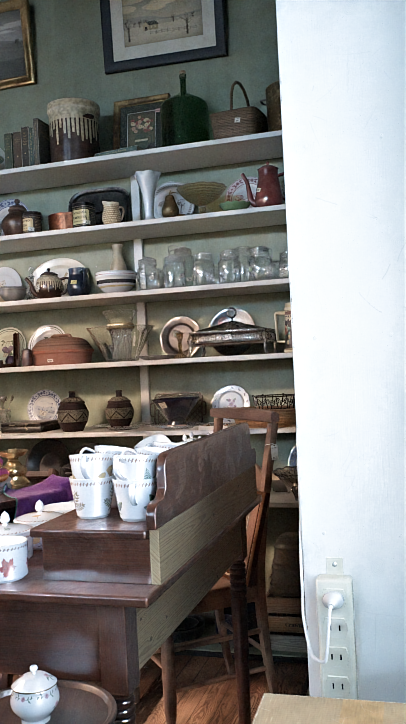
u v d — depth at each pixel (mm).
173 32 3095
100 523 1227
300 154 1045
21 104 3338
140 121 3141
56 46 3284
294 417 2747
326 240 1035
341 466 1032
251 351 3038
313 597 1045
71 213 3012
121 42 3162
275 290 2939
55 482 2359
